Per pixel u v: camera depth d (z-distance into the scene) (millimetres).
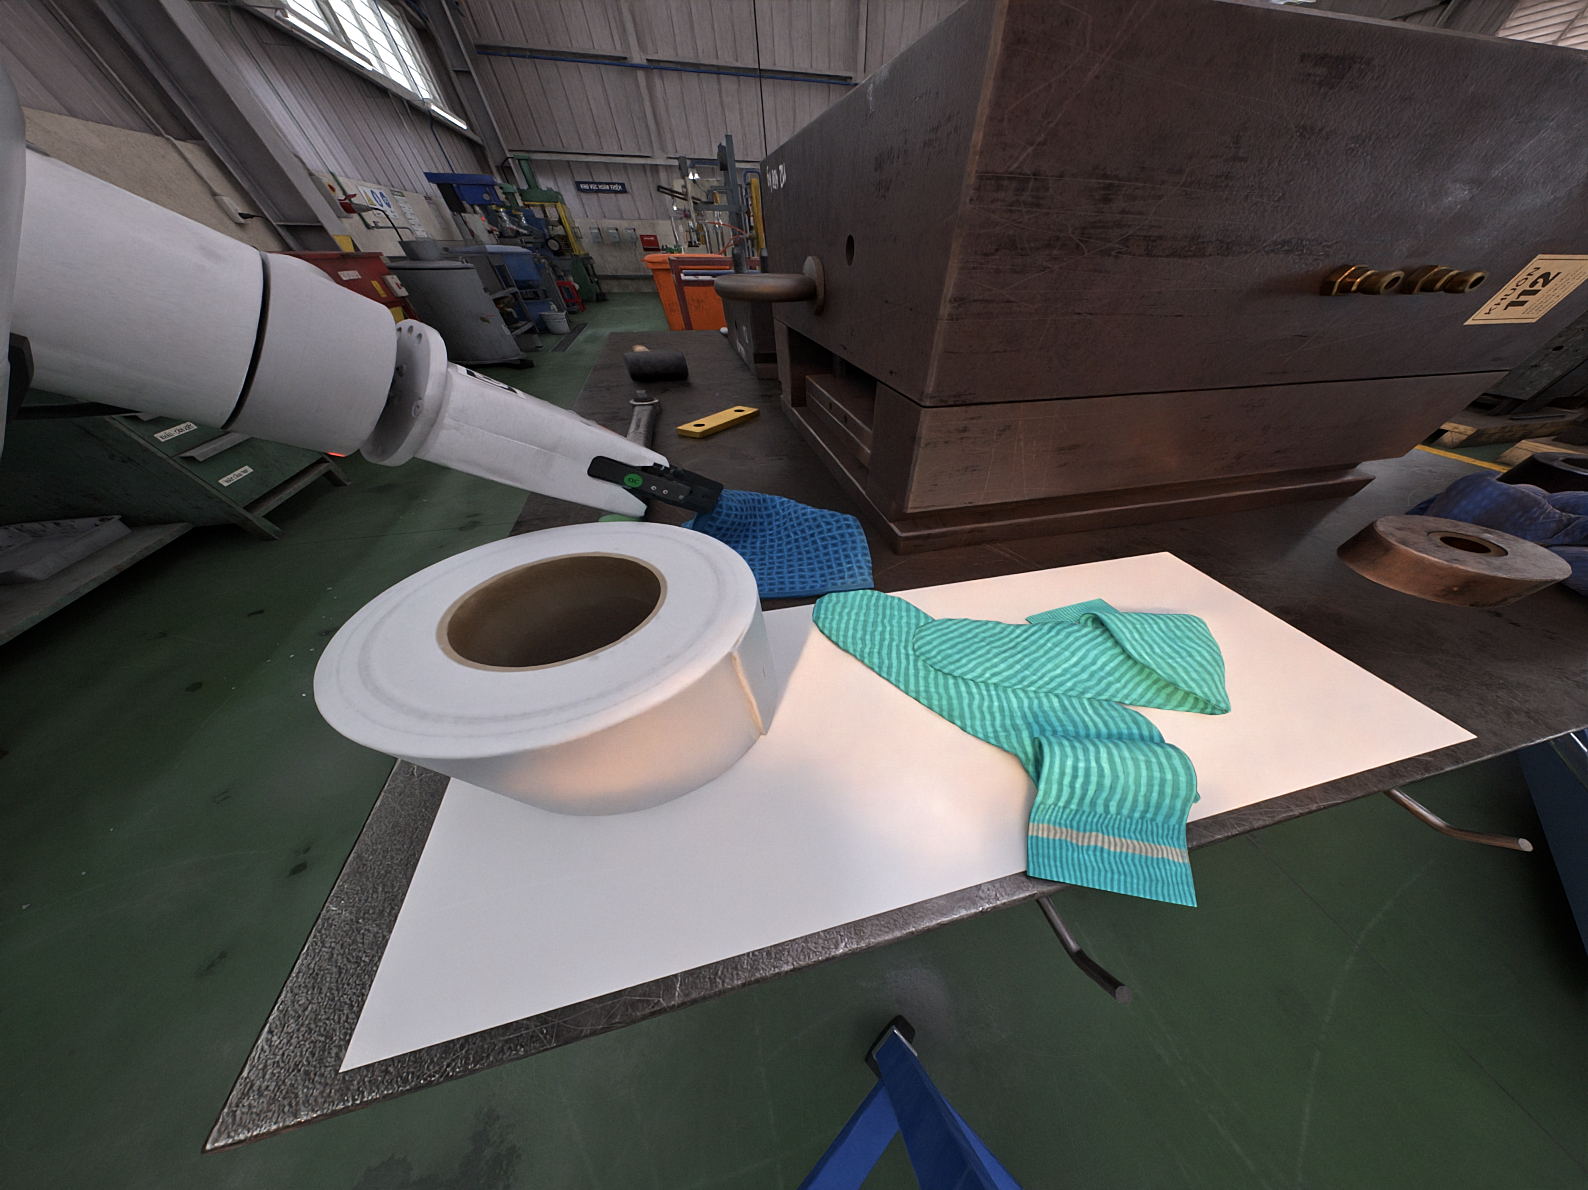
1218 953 659
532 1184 492
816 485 481
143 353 116
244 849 761
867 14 7627
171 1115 529
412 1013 148
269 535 1527
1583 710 252
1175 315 251
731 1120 529
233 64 2922
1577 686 266
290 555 1474
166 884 718
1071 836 189
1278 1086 555
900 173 224
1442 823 258
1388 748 230
